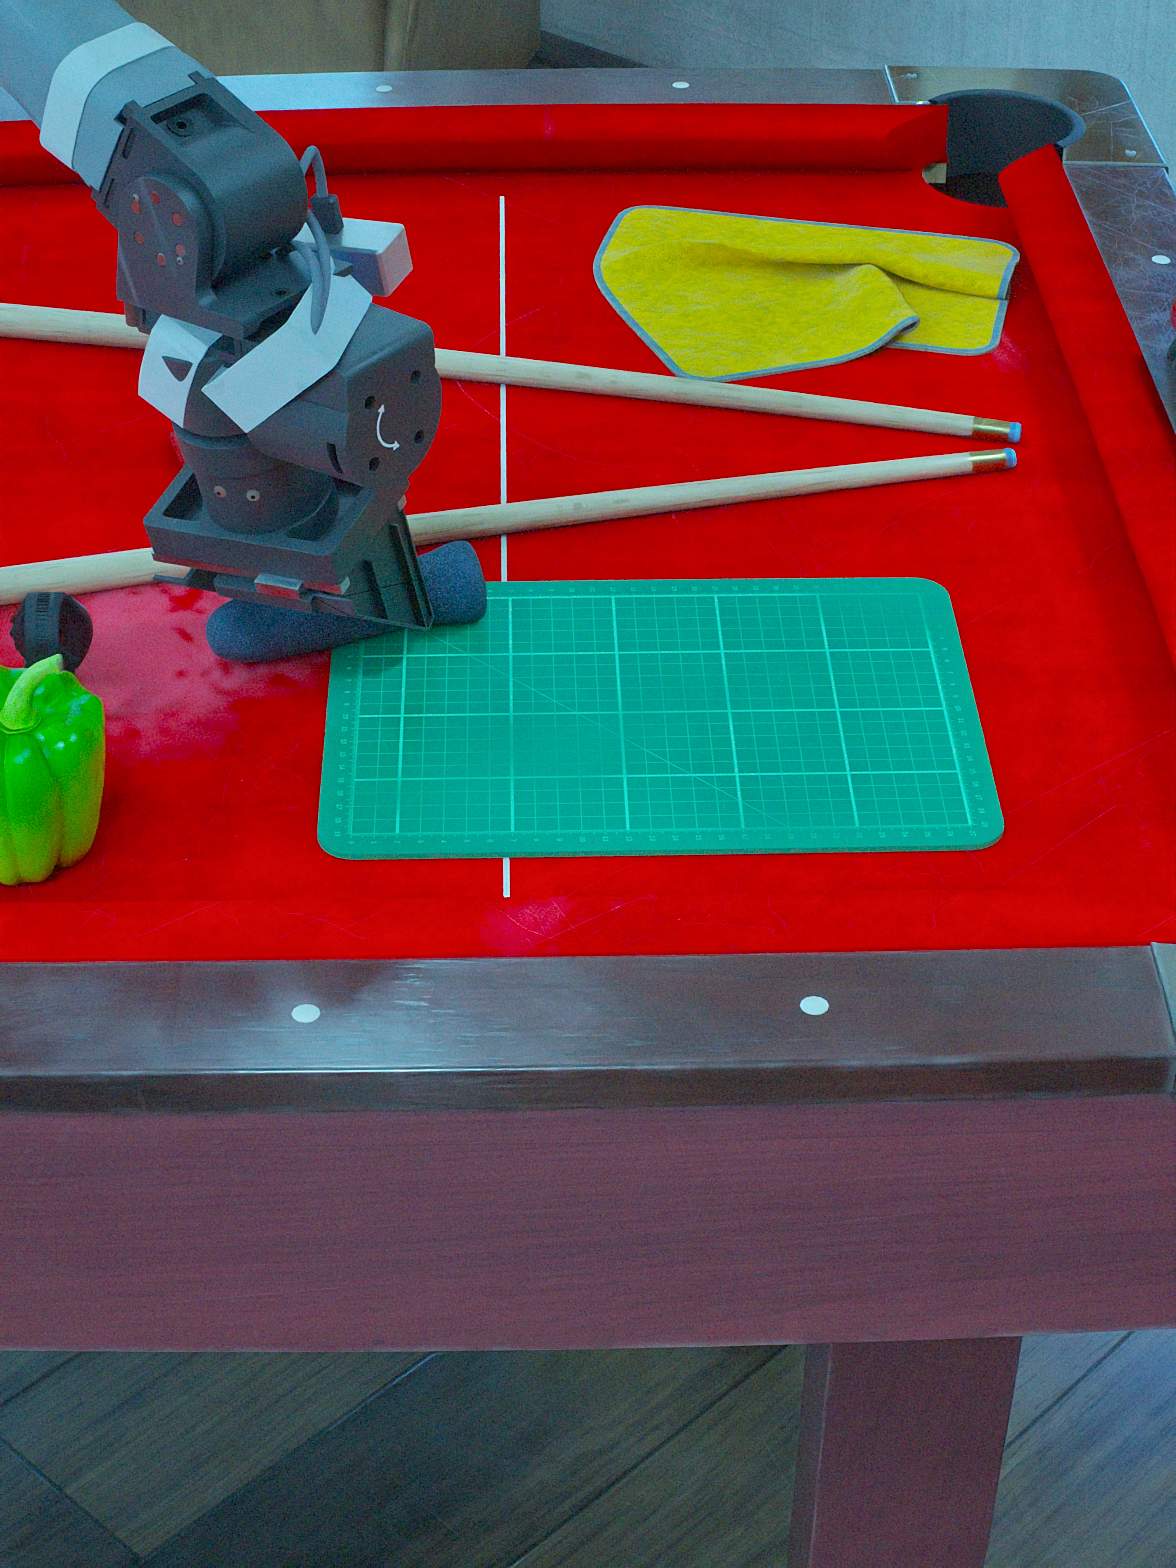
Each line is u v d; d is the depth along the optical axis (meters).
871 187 1.824
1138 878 1.241
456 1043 1.099
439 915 1.161
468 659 1.374
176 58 1.186
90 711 1.221
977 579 1.438
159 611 1.416
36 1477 1.941
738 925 1.155
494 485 1.513
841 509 1.493
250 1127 1.108
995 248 1.747
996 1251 1.157
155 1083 1.088
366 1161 1.119
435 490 1.509
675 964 1.137
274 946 1.145
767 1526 1.909
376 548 1.312
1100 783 1.298
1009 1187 1.136
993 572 1.444
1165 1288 1.174
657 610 1.408
